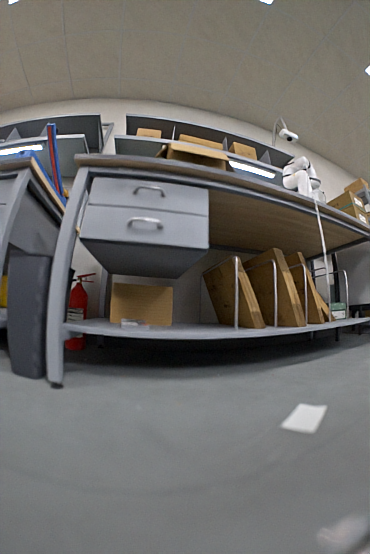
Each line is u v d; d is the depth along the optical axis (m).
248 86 1.475
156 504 0.131
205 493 0.158
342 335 1.554
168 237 0.640
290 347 1.298
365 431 0.208
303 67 1.062
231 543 0.063
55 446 0.202
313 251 1.465
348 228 0.912
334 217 0.866
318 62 0.938
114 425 0.330
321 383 0.541
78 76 1.211
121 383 0.598
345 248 1.234
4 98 1.057
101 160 0.586
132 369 0.779
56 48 0.768
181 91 1.613
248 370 0.817
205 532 0.084
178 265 0.892
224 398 0.524
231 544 0.062
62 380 0.512
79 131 1.194
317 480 0.139
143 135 1.126
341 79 1.016
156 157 0.693
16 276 0.479
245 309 0.883
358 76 0.869
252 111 1.818
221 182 0.713
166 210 0.658
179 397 0.530
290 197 0.773
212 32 0.880
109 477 0.170
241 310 0.923
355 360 0.710
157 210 0.651
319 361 0.827
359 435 0.206
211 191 0.792
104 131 1.505
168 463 0.228
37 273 0.501
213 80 1.451
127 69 1.268
